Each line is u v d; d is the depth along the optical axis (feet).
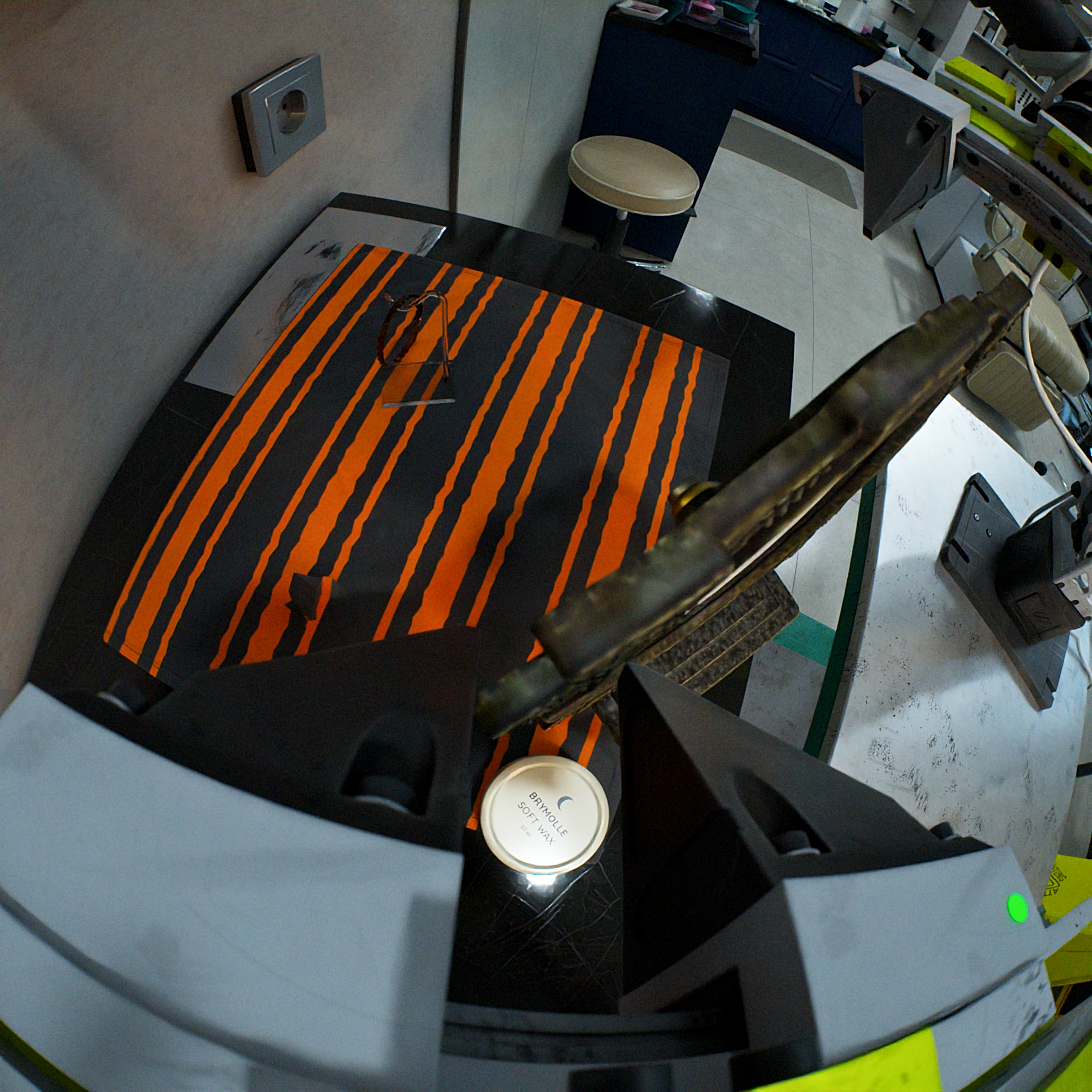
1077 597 0.891
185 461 1.024
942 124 0.341
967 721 1.032
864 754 0.979
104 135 0.528
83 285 0.706
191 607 0.915
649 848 0.221
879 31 5.134
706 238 5.528
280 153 1.014
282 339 1.163
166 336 1.046
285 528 1.000
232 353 1.138
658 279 1.389
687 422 1.210
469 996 0.726
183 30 0.501
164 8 0.402
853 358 5.151
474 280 1.295
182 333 1.102
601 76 3.450
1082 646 1.180
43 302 0.616
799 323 5.199
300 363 1.143
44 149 0.405
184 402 1.075
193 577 0.936
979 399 5.435
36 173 0.424
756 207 6.048
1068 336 4.102
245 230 1.145
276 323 1.183
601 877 0.845
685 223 4.673
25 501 0.746
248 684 0.173
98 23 0.285
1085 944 1.122
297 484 1.037
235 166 0.962
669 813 0.215
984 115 0.328
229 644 0.903
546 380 1.199
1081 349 6.271
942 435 1.362
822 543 4.212
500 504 1.076
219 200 0.983
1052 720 1.062
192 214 0.921
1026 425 4.972
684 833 0.195
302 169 1.224
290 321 1.189
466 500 1.070
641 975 0.177
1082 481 0.879
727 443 1.208
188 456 1.029
